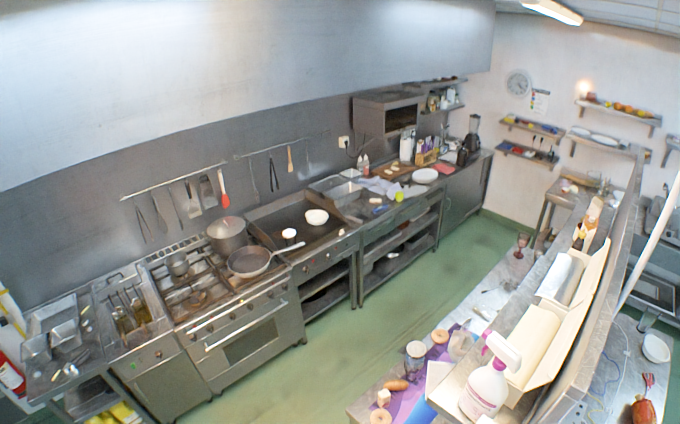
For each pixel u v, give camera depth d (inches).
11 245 50.96
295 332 90.44
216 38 38.46
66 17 24.74
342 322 107.03
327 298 105.63
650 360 49.66
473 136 147.13
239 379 86.11
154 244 78.83
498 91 136.69
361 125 112.24
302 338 96.73
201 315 64.87
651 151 97.61
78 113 29.62
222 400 79.57
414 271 129.55
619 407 42.82
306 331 103.34
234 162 88.77
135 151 67.72
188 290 73.04
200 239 84.84
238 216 96.02
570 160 123.83
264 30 42.79
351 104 112.49
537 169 136.49
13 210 49.88
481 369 24.79
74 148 30.53
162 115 37.31
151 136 37.21
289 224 95.59
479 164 144.57
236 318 72.57
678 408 65.64
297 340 92.48
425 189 114.29
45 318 57.17
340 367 91.55
